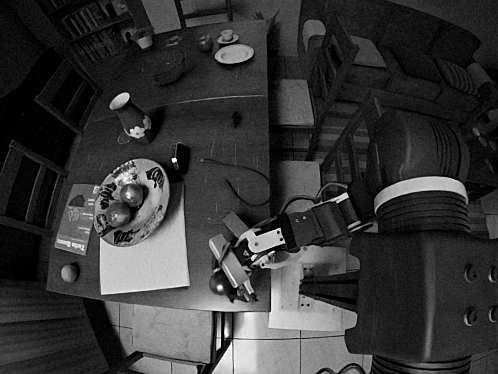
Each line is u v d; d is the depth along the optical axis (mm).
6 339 469
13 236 1083
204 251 601
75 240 613
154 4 1166
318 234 374
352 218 395
